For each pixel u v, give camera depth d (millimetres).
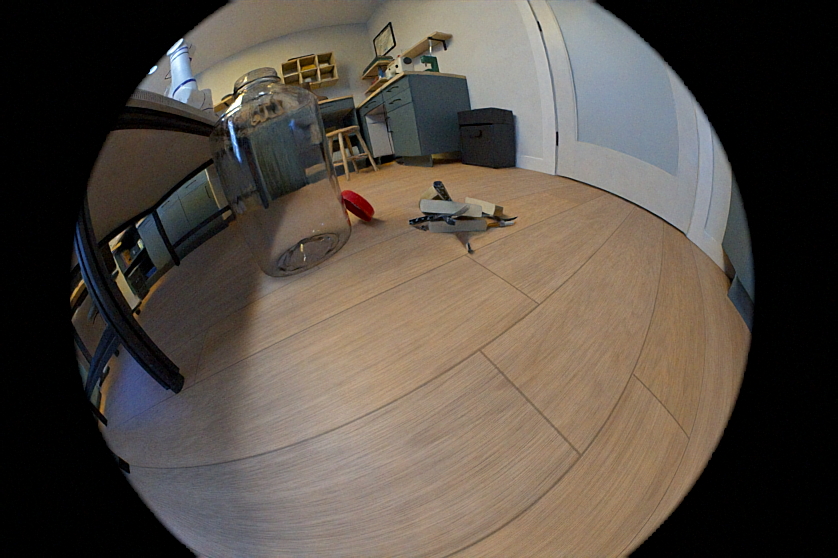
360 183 1282
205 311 427
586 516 60
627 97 276
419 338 275
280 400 221
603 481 82
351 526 104
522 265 358
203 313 421
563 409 163
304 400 221
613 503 53
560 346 222
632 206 576
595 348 203
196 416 184
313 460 162
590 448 119
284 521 95
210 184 1275
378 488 139
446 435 176
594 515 56
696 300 158
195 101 306
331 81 1543
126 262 804
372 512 118
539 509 92
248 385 240
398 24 927
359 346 279
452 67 1022
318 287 405
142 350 142
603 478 85
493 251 406
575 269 325
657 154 325
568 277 312
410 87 949
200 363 277
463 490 129
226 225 1629
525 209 562
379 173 1513
